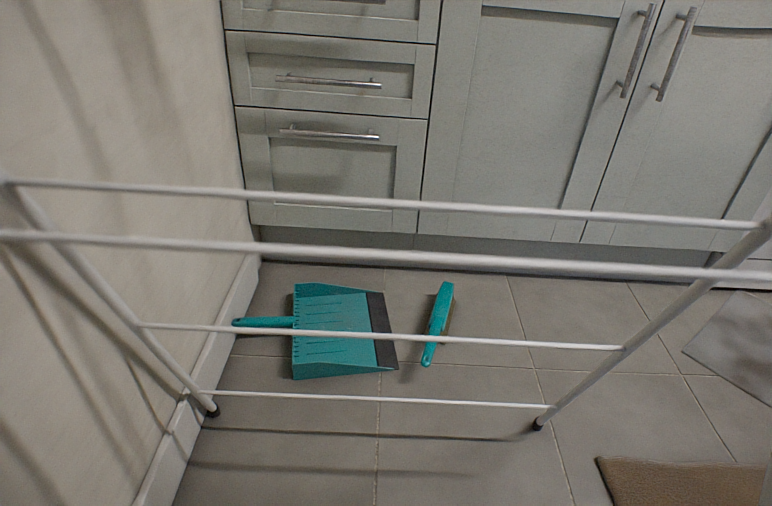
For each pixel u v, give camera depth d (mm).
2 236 283
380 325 1052
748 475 810
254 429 825
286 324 977
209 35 787
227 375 916
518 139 980
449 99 922
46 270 431
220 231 902
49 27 422
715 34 859
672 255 1230
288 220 1085
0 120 376
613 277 1271
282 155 998
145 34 580
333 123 949
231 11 827
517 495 762
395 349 1003
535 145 988
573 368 997
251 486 742
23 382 414
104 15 495
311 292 1108
